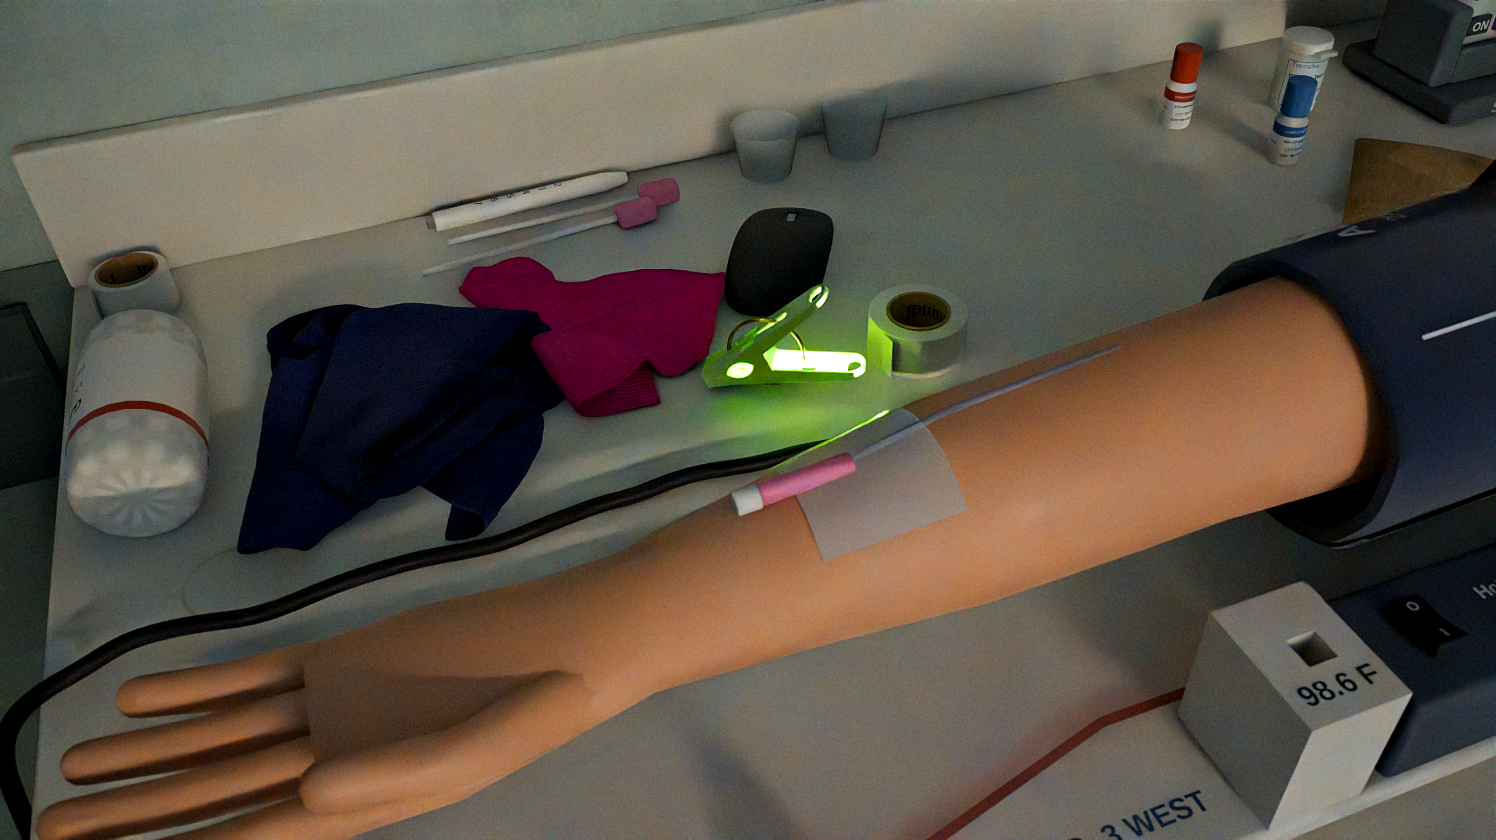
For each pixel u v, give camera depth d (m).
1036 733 0.466
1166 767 0.453
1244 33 0.943
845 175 0.819
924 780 0.452
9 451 0.787
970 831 0.435
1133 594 0.516
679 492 0.594
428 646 0.413
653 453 0.615
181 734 0.396
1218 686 0.439
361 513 0.589
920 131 0.862
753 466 0.597
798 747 0.464
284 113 0.722
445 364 0.624
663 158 0.830
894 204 0.789
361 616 0.540
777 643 0.411
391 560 0.554
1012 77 0.891
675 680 0.410
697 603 0.404
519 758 0.381
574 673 0.398
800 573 0.405
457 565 0.562
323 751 0.389
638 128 0.809
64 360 0.783
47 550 0.864
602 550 0.566
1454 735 0.440
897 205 0.788
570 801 0.449
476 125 0.768
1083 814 0.439
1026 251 0.743
